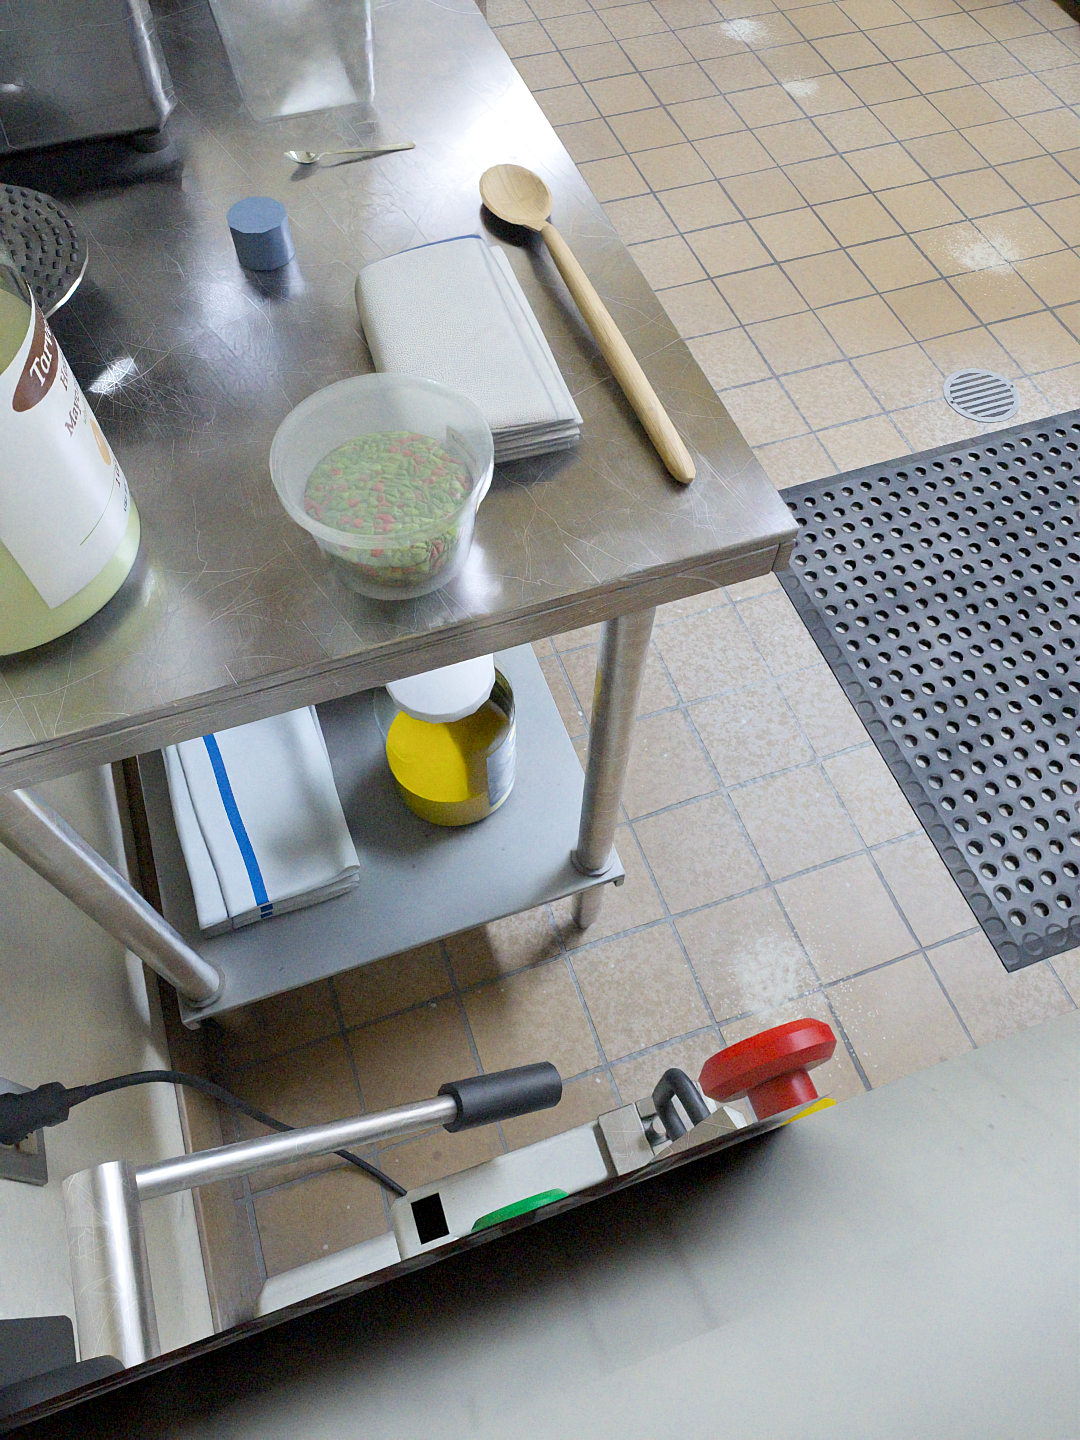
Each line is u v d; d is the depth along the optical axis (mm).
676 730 1574
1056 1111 167
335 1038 1334
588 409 665
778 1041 236
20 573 509
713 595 1706
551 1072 703
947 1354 132
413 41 892
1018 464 1864
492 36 897
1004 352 2017
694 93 2473
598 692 846
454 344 653
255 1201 1235
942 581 1713
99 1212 498
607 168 2313
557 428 634
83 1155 844
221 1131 1275
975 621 1672
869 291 2106
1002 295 2104
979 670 1623
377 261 696
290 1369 154
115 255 739
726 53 2566
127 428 652
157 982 1221
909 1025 1350
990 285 2120
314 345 693
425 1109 639
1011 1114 168
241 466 636
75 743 551
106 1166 510
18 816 685
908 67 2543
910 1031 1346
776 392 1953
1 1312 641
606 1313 150
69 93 737
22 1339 226
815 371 1983
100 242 746
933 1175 160
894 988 1375
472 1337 151
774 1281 149
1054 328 2054
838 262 2153
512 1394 141
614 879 1190
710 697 1604
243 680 557
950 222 2226
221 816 1175
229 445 645
